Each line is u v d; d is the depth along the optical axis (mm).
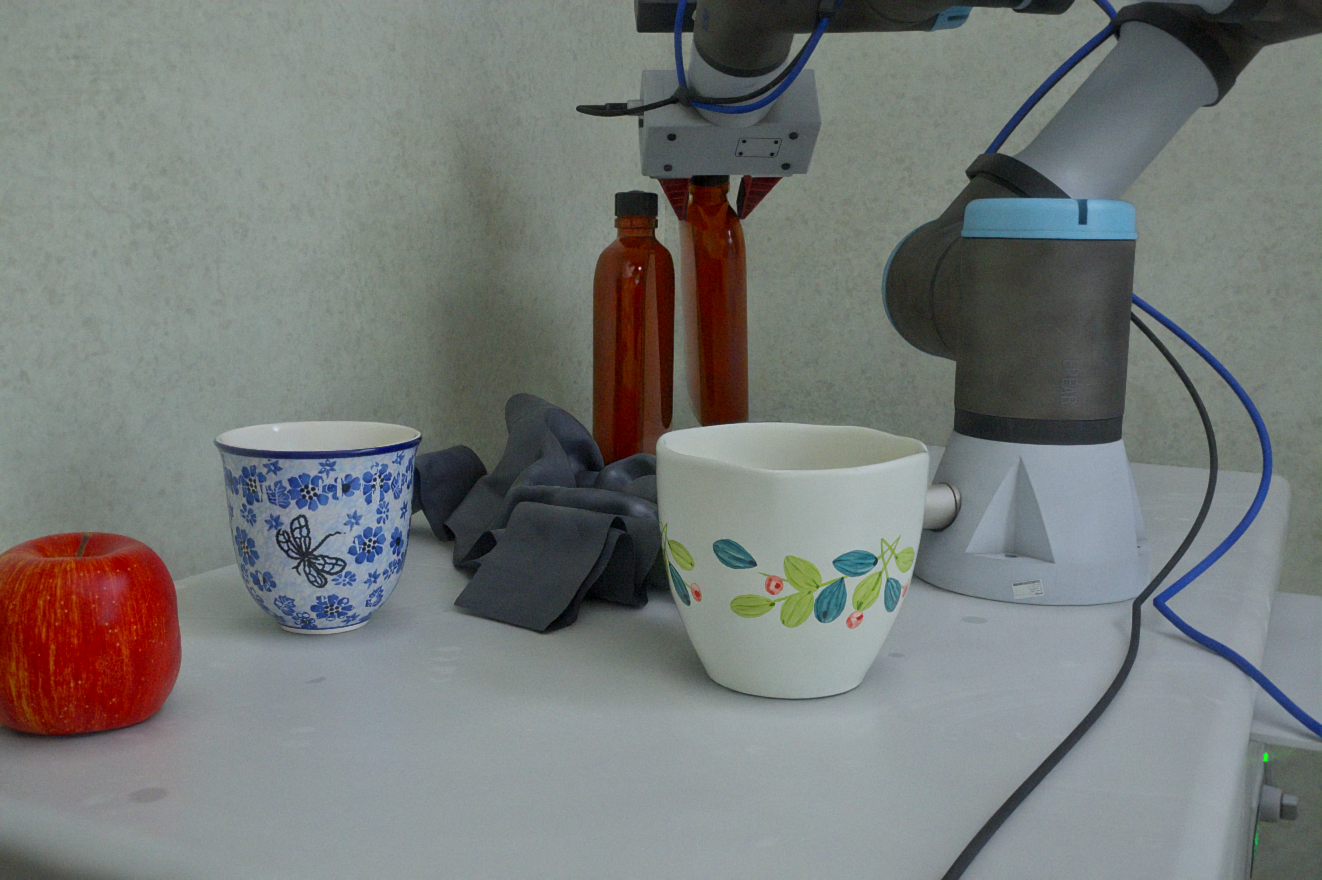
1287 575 1170
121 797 453
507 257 1125
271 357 884
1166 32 816
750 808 452
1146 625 669
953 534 725
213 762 483
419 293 1021
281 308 888
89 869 423
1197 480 1064
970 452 730
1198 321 1174
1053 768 489
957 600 709
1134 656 607
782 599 530
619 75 1271
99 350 759
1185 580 673
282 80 871
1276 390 1154
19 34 697
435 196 1029
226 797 454
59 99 722
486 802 453
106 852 423
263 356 877
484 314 1102
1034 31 1200
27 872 435
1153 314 785
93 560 497
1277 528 915
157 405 800
